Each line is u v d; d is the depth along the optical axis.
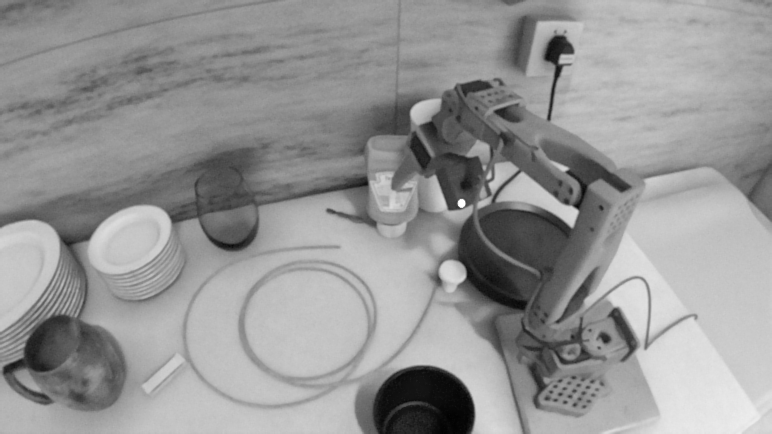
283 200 0.656
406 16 0.493
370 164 0.496
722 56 0.672
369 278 0.538
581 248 0.286
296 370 0.448
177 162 0.551
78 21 0.378
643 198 0.814
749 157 0.995
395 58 0.533
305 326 0.488
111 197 0.555
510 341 0.455
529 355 0.415
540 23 0.506
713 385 0.409
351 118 0.583
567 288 0.304
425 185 0.583
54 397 0.337
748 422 0.370
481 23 0.523
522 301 0.486
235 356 0.458
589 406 0.379
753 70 0.726
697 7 0.573
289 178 0.628
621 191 0.267
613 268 0.544
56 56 0.395
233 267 0.549
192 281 0.531
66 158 0.488
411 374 0.371
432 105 0.567
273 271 0.542
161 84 0.466
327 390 0.429
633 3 0.546
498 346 0.467
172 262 0.501
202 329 0.481
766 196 1.117
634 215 0.719
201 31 0.437
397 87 0.566
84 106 0.450
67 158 0.489
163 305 0.503
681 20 0.587
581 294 0.344
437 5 0.491
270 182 0.624
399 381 0.371
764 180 1.115
